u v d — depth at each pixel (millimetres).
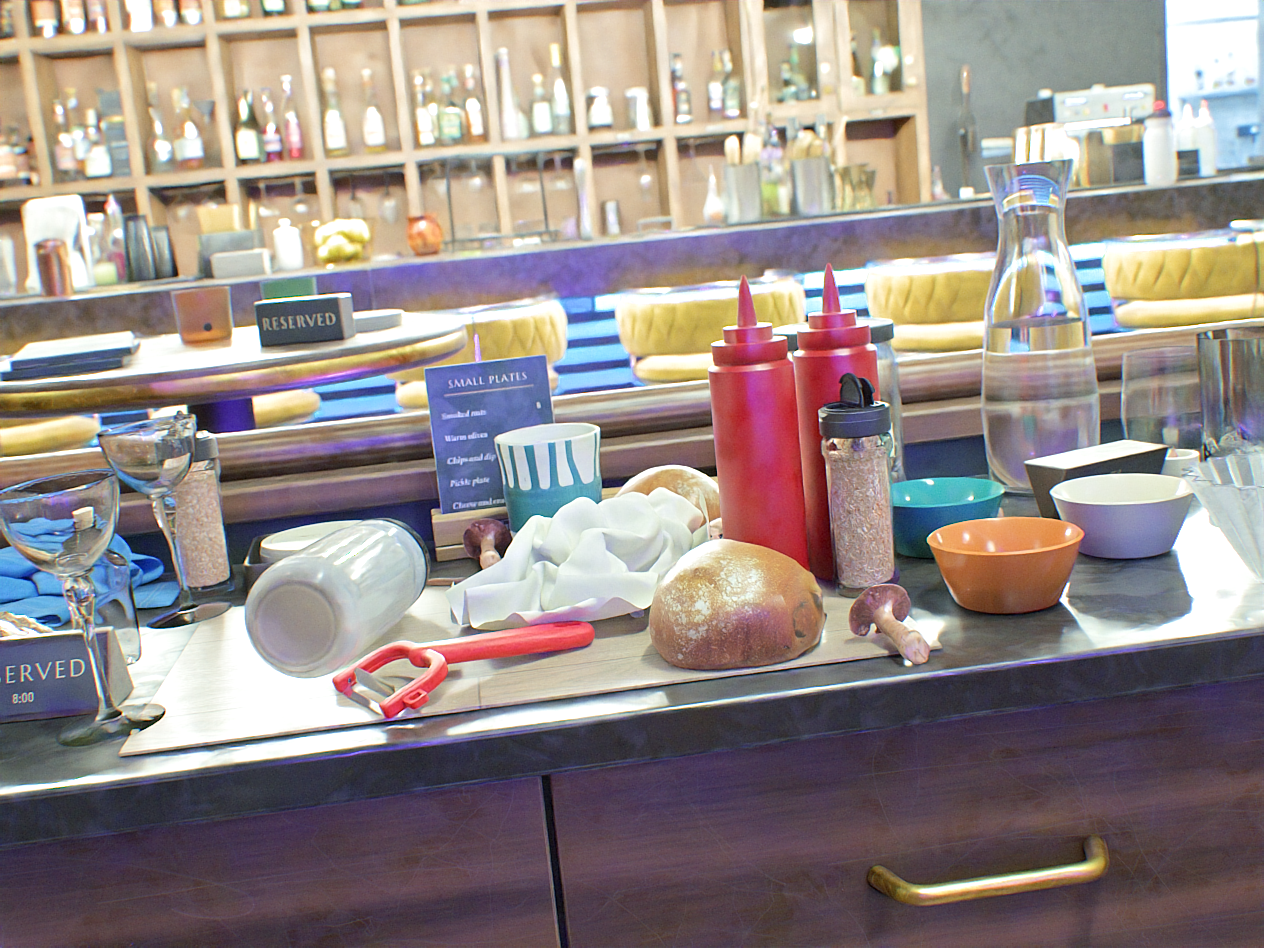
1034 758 835
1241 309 3365
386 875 802
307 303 1587
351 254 3866
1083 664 813
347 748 776
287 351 1512
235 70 5951
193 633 1035
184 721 837
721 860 824
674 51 6138
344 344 1529
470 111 5768
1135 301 3447
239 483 1280
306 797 774
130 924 790
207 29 5596
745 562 840
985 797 836
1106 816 847
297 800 774
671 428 1332
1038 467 1097
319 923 802
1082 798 843
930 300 3286
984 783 834
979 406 1314
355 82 6012
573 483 1101
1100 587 929
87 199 5728
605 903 820
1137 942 862
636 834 815
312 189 6062
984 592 885
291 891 798
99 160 5650
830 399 965
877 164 6315
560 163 6160
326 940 805
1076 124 6171
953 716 810
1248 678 827
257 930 799
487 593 941
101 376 1431
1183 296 3356
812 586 856
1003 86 6367
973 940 850
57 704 874
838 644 859
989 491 1066
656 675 835
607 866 816
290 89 5720
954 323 3290
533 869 812
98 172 5654
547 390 1205
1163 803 849
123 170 5748
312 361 1465
